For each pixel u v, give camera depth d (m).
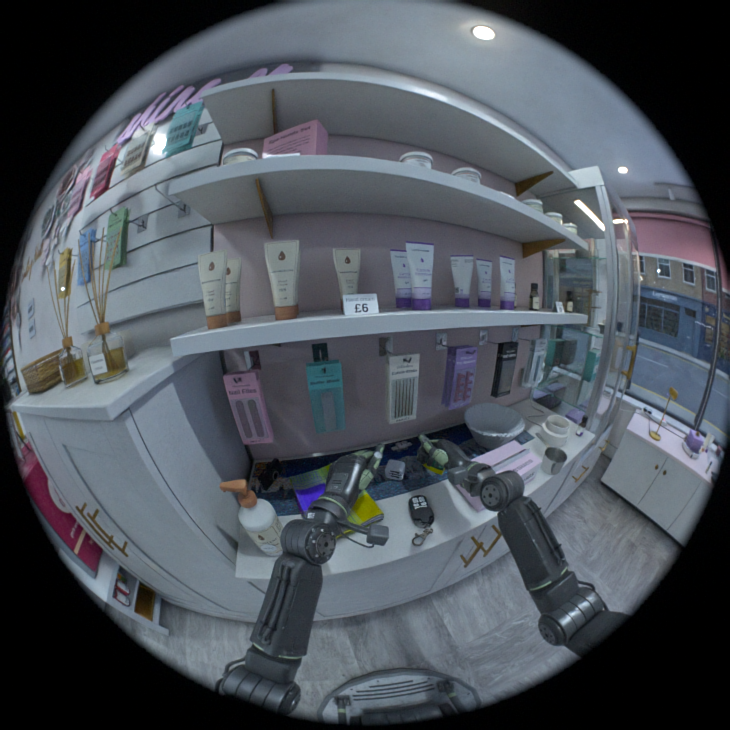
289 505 0.451
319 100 0.261
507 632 0.283
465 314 0.398
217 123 0.237
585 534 0.605
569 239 0.471
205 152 0.324
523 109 0.404
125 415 0.160
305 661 0.249
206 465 0.348
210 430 0.406
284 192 0.340
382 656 0.308
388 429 0.704
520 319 0.446
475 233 0.604
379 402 0.667
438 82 0.400
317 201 0.408
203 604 0.312
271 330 0.315
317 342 0.570
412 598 0.548
